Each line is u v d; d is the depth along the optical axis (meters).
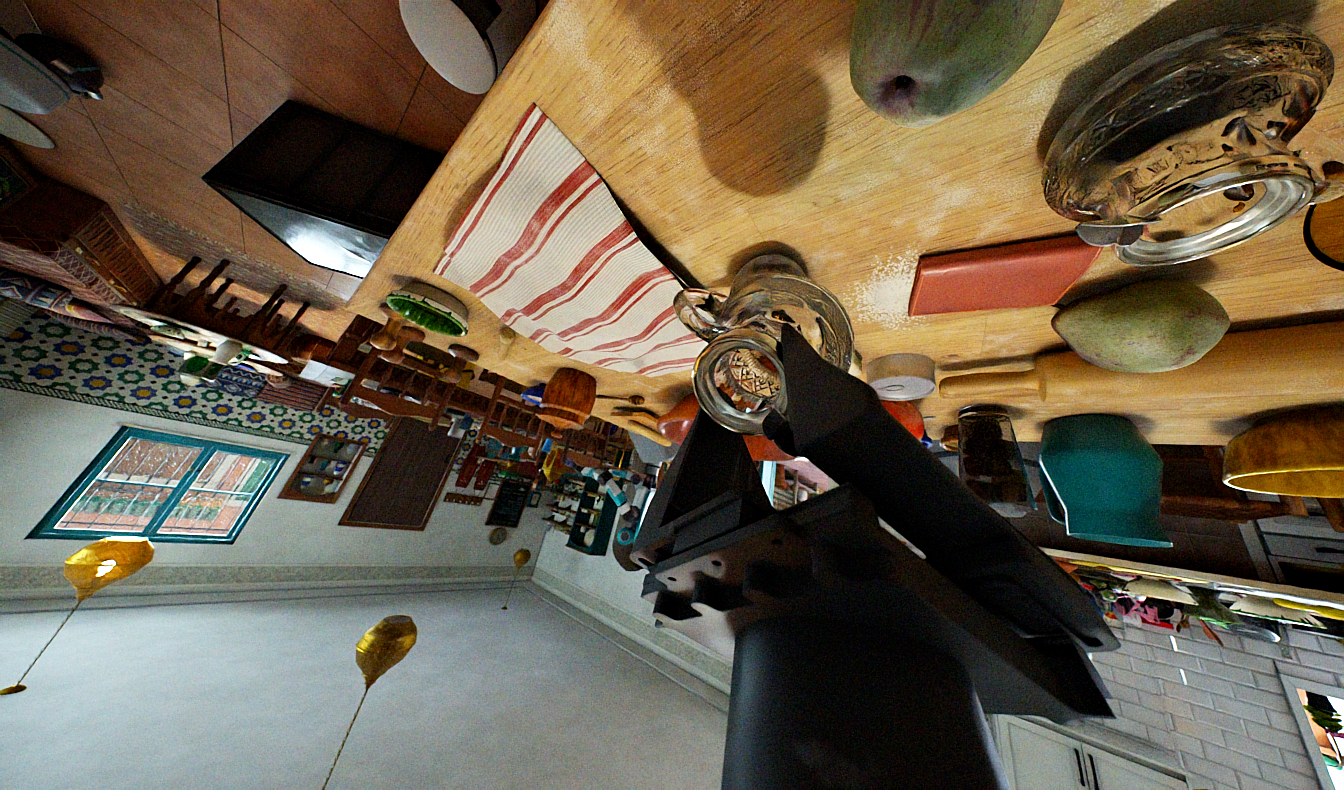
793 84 0.190
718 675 3.865
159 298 2.260
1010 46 0.118
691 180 0.257
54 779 1.658
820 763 0.056
